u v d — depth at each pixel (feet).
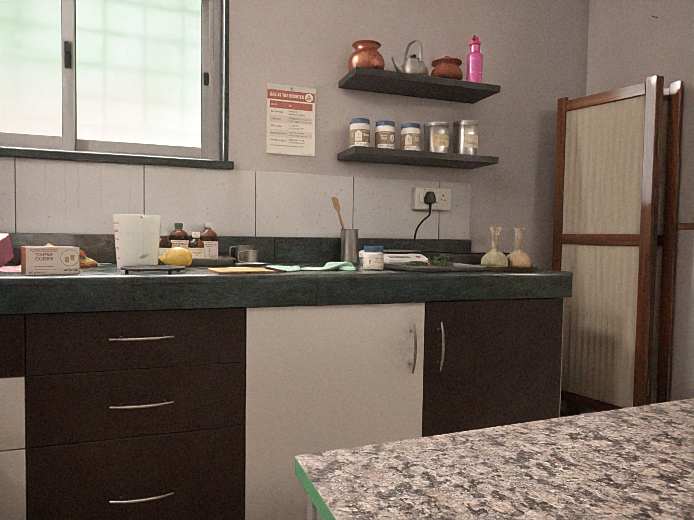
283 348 5.097
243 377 4.979
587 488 1.462
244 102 7.012
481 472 1.552
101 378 4.562
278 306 5.070
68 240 6.321
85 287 4.433
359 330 5.356
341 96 7.463
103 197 6.485
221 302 4.819
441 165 7.856
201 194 6.874
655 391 7.502
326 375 5.259
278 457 5.131
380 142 7.115
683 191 7.234
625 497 1.414
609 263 7.529
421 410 5.642
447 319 5.698
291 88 7.174
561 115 8.112
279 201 7.226
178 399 4.788
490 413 5.943
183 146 7.362
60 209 6.332
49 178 6.277
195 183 6.842
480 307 5.832
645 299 7.061
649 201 7.004
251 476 5.049
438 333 5.668
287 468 5.167
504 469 1.575
